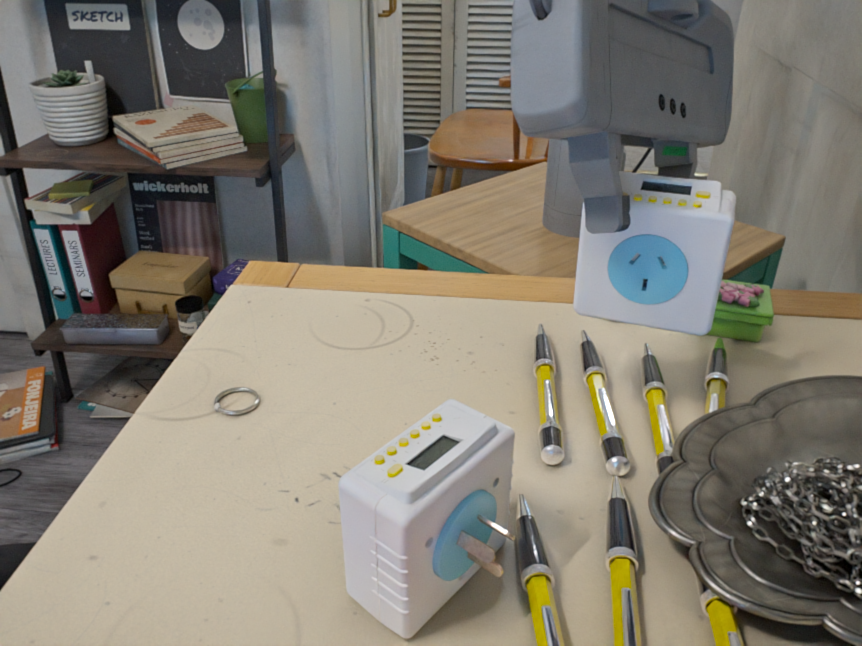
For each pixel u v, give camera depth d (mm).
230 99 1453
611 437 395
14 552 673
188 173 1365
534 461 398
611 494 361
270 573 332
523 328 521
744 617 312
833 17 954
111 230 1662
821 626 308
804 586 320
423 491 277
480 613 314
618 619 299
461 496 293
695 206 358
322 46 1474
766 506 352
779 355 491
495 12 2816
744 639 303
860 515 336
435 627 307
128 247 1762
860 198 850
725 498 362
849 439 409
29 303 1860
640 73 345
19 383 1670
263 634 304
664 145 427
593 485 382
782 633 305
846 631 282
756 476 382
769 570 324
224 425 425
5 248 1785
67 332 1515
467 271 897
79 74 1506
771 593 303
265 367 477
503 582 328
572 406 441
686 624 309
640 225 367
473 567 326
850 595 317
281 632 305
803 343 504
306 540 349
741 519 355
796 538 342
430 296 562
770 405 413
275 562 337
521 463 397
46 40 1532
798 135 1047
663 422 407
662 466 378
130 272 1603
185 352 493
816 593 307
